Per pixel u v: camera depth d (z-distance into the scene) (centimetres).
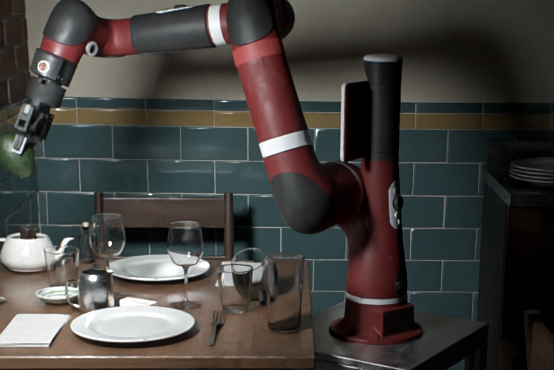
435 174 357.7
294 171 237.3
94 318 243.6
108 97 348.7
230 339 236.4
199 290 272.9
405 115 352.8
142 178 355.3
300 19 344.5
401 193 358.9
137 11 342.6
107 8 342.1
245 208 358.7
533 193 318.1
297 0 343.1
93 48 257.5
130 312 248.6
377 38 346.6
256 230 360.5
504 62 349.6
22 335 234.5
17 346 230.1
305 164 237.9
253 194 357.8
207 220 335.4
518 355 331.2
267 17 237.0
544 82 351.5
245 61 237.3
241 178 356.1
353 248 256.7
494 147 354.5
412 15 345.2
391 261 254.2
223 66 347.3
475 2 344.9
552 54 349.5
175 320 243.5
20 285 275.0
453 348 255.6
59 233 358.9
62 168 353.7
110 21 262.6
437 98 351.7
